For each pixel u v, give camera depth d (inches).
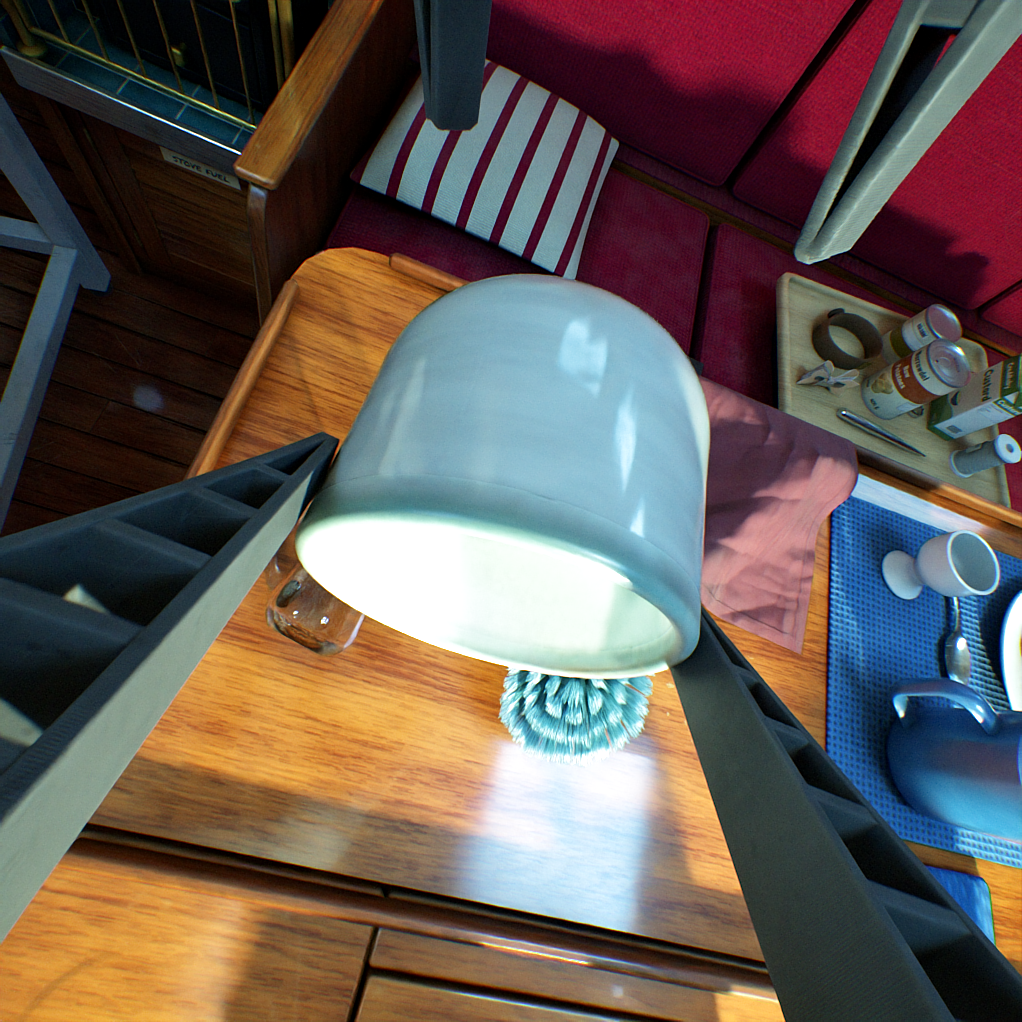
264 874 11.22
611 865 13.36
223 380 43.39
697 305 37.88
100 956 10.40
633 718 11.89
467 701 13.57
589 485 3.43
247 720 12.16
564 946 11.94
